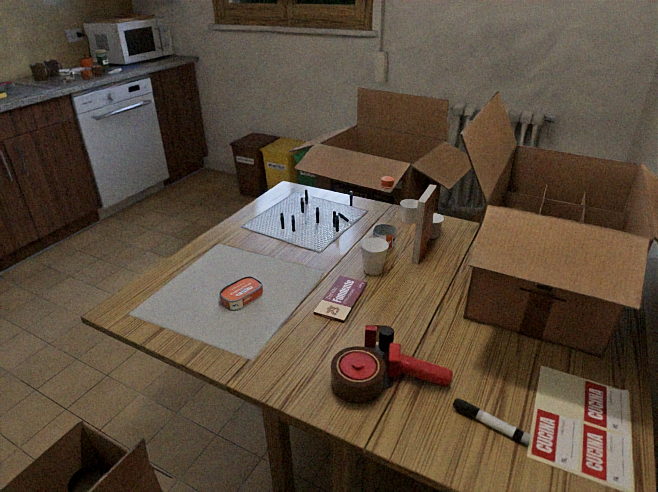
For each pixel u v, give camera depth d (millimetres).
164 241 2845
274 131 3365
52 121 2554
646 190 947
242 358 963
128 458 808
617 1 2062
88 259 2681
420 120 1994
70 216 2802
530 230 852
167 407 1767
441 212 3013
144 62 3208
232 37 3155
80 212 2857
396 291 1152
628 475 721
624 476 720
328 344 995
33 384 1867
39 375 1909
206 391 1834
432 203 1241
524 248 834
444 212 3002
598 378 899
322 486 1489
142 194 3356
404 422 822
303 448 1610
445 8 2432
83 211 2874
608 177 1130
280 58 3055
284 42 2984
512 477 728
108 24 2981
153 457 1583
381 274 1216
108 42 3058
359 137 2216
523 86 2430
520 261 822
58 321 2207
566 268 794
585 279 776
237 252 1321
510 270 817
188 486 1492
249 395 879
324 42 2853
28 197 2539
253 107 3353
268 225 1449
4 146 2361
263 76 3186
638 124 2229
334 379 857
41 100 2433
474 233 1392
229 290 1121
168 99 3261
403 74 2712
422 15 2504
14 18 2740
